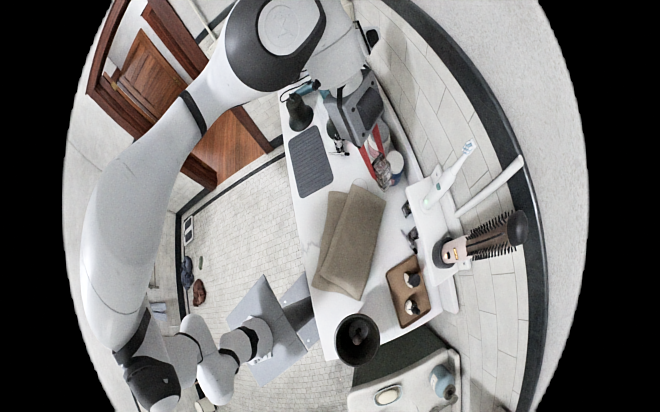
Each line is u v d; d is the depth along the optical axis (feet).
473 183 0.794
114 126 1.691
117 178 0.191
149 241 0.301
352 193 1.974
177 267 5.863
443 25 0.582
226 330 4.868
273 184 5.707
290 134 2.450
